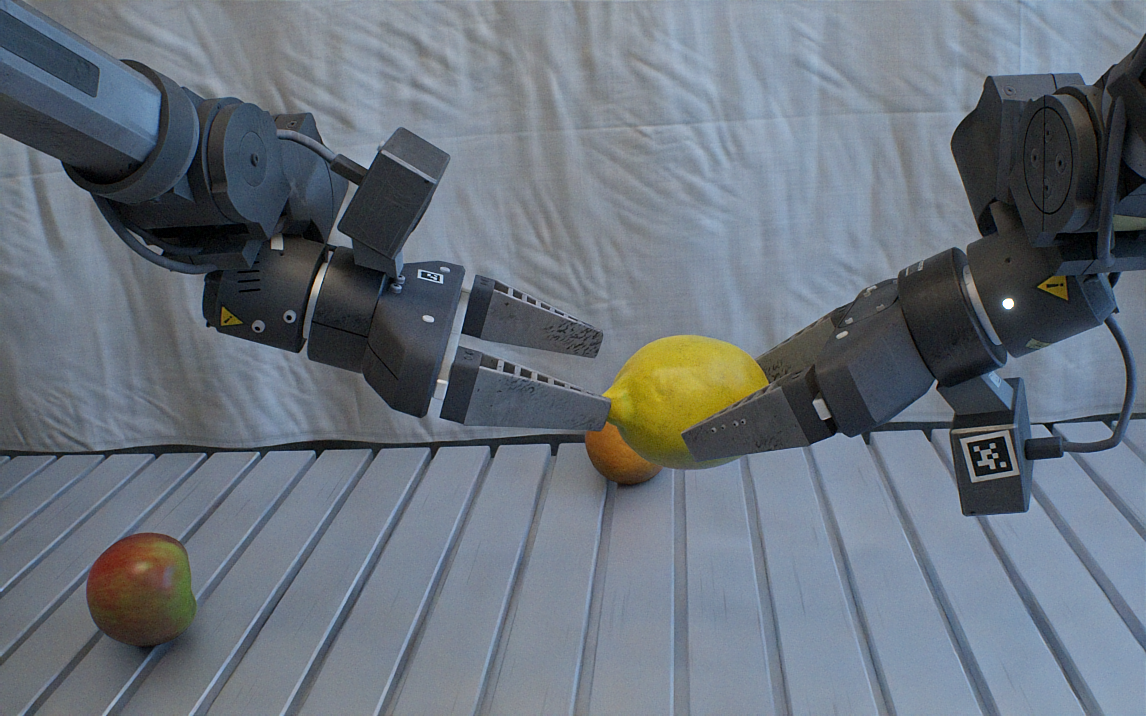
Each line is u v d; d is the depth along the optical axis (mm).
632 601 670
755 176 865
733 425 501
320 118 877
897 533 729
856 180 869
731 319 900
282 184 500
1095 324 452
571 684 587
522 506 818
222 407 966
